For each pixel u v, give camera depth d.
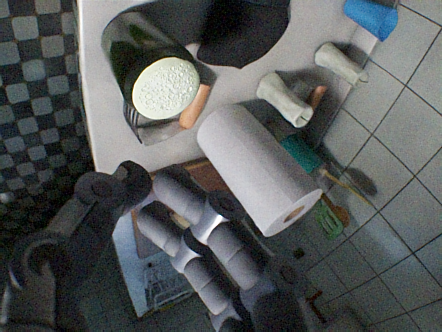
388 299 0.617
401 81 0.484
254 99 0.519
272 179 0.390
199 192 0.095
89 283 1.568
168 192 0.094
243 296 0.082
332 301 0.819
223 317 0.088
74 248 0.060
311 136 0.729
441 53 0.393
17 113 1.013
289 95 0.453
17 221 1.458
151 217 0.105
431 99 0.437
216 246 0.088
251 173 0.408
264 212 0.386
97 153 0.396
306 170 0.639
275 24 0.372
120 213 0.088
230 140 0.443
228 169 0.440
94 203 0.076
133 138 0.419
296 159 0.659
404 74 0.473
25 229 1.553
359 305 0.715
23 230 1.547
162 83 0.209
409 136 0.501
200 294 0.095
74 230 0.065
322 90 0.583
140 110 0.224
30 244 0.053
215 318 0.092
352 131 0.630
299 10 0.399
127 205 0.091
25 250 0.051
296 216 0.445
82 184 0.080
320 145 0.731
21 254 0.050
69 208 0.073
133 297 1.086
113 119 0.369
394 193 0.563
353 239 0.699
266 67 0.467
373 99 0.556
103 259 1.722
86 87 0.306
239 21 0.335
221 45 0.358
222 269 0.101
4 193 1.253
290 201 0.367
